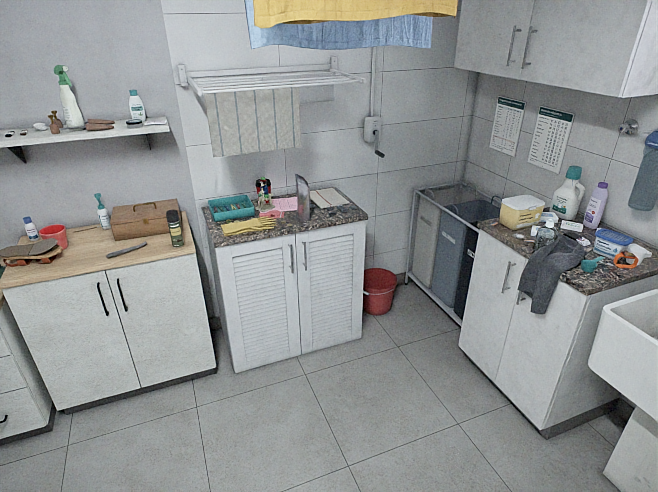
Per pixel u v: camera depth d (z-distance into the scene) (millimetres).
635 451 1730
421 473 1914
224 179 2363
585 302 1630
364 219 2273
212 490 1854
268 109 1929
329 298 2456
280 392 2323
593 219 1998
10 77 1817
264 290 2262
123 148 2103
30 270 1828
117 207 2156
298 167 2495
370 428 2120
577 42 1687
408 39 1107
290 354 2535
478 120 2743
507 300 2027
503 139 2567
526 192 2486
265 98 1903
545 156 2309
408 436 2079
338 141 2515
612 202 2012
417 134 2695
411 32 1102
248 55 2124
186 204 2347
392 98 2520
